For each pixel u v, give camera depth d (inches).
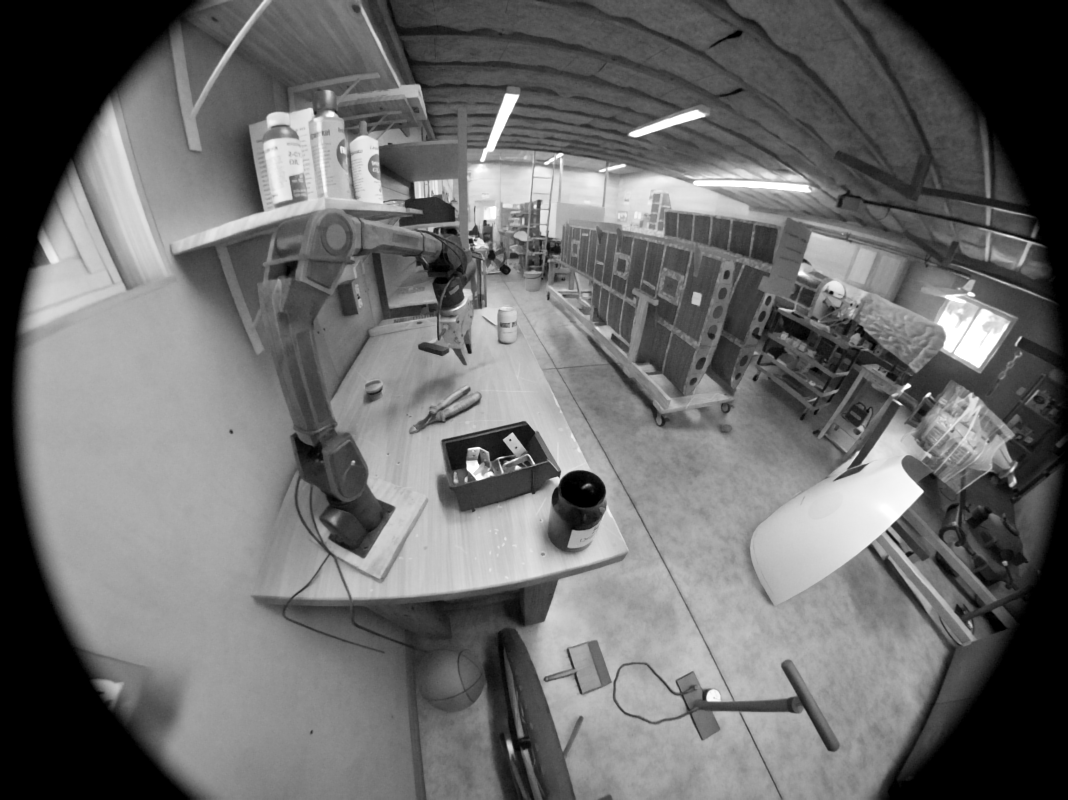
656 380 100.09
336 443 10.84
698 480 62.45
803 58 23.06
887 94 18.88
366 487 13.75
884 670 20.05
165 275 6.88
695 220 74.52
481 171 343.63
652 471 64.99
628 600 40.60
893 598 29.46
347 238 8.93
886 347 100.08
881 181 38.59
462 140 33.09
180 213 6.86
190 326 8.76
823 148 51.09
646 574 44.39
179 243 6.90
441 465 20.01
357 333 34.93
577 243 122.43
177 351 7.99
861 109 25.93
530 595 24.80
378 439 21.63
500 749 21.93
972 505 40.53
